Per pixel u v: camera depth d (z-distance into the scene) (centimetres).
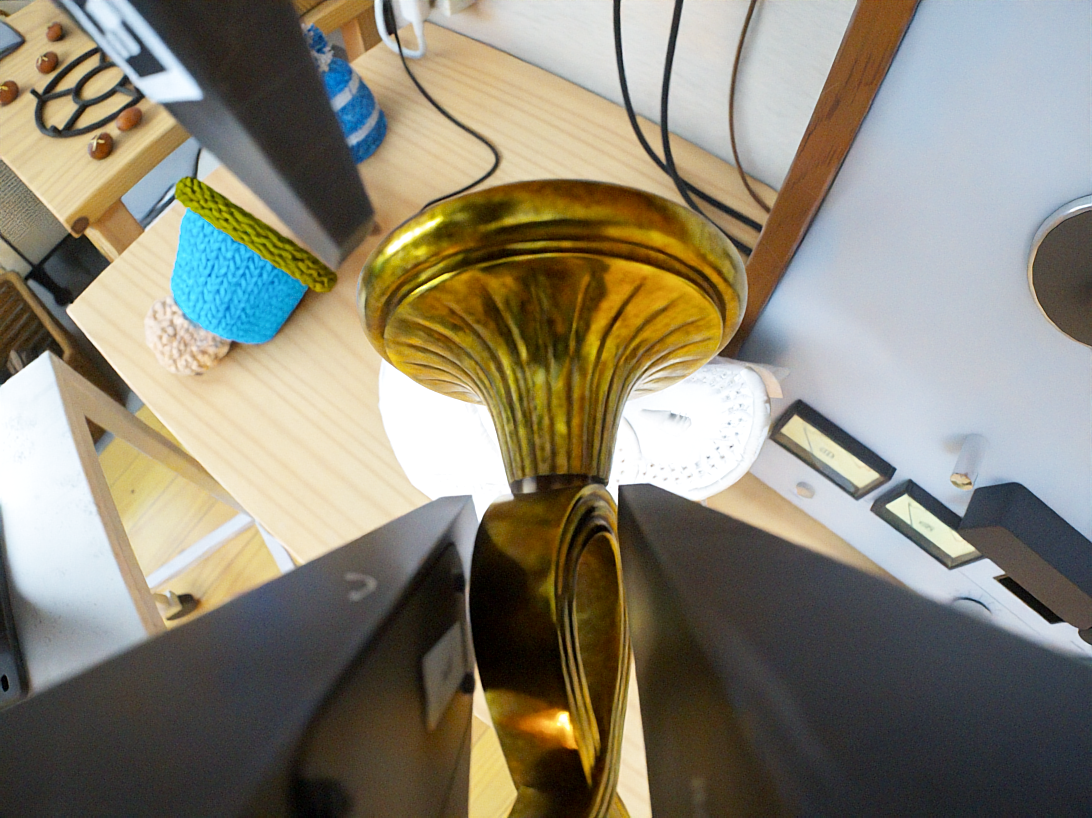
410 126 57.0
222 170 55.6
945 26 13.3
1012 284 17.9
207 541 97.5
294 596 5.2
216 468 43.9
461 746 7.0
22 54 61.0
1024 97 13.2
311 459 44.2
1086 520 22.4
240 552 117.0
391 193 53.6
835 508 38.1
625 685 10.4
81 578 42.6
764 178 54.2
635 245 8.8
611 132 56.3
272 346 47.8
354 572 5.9
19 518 44.4
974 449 23.9
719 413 21.5
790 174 20.8
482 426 23.8
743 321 29.4
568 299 9.3
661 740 5.9
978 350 21.1
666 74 44.2
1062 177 14.0
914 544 34.6
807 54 41.2
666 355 11.0
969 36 13.1
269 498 43.1
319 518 42.5
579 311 9.5
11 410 48.3
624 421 23.0
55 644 40.5
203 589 114.0
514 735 8.4
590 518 9.7
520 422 10.1
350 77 50.7
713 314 10.1
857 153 18.8
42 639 40.6
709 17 44.1
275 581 5.6
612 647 10.4
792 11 39.0
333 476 43.7
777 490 41.6
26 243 113.5
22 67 59.8
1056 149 13.6
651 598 6.3
